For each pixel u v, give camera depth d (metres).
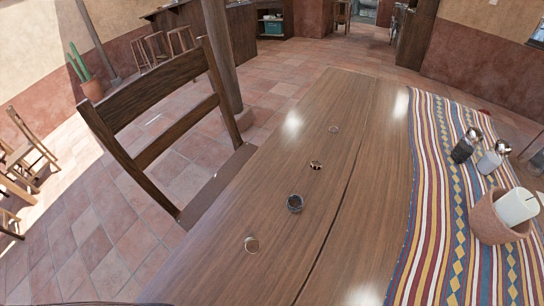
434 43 1.774
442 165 0.261
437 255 0.165
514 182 0.197
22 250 0.737
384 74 2.183
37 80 1.720
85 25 2.097
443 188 0.230
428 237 0.184
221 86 0.601
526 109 1.293
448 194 0.221
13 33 1.188
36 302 0.518
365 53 2.820
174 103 2.039
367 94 0.443
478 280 0.124
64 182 1.277
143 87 0.385
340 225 0.223
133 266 0.792
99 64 2.640
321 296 0.165
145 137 1.631
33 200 1.055
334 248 0.203
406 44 2.133
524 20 0.870
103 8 2.230
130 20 2.804
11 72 1.333
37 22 1.411
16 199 1.118
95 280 0.698
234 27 2.253
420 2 1.629
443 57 1.802
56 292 0.593
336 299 0.160
